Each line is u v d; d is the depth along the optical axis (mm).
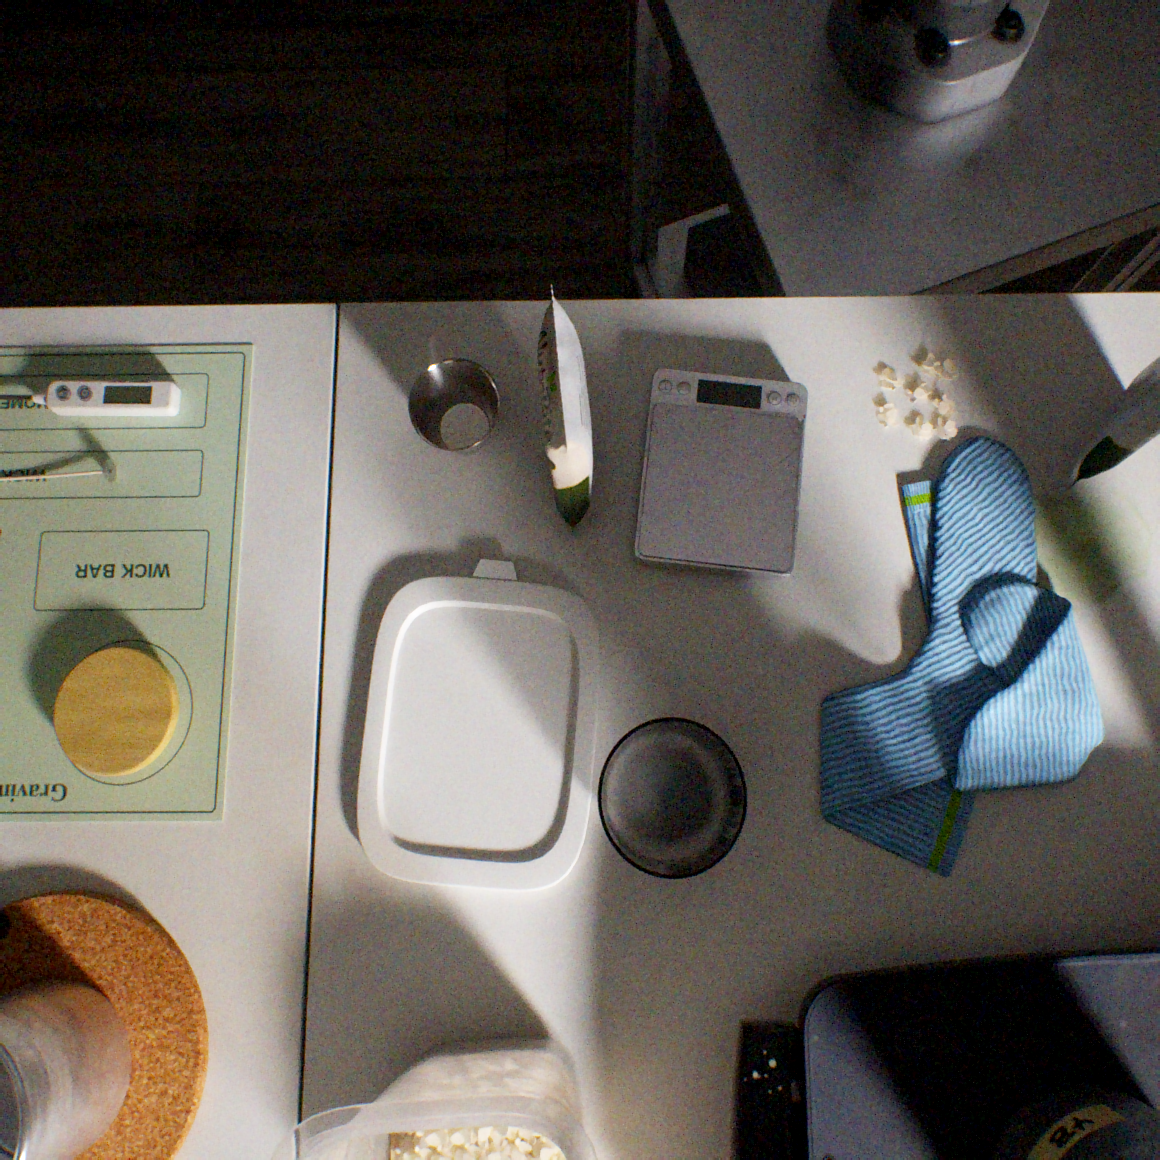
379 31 1562
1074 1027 535
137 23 1573
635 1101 581
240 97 1545
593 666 620
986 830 605
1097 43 785
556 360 478
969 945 593
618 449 655
